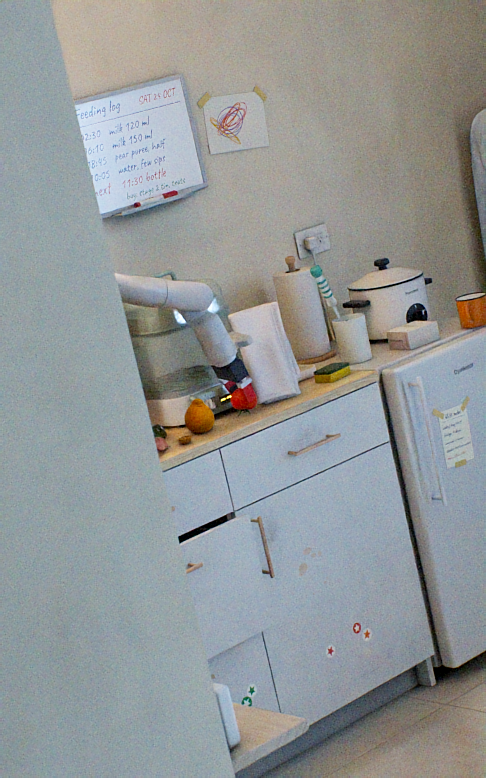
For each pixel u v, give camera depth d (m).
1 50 1.874
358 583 4.603
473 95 5.528
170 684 2.028
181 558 2.035
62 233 1.926
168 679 2.026
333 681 4.554
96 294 1.955
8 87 1.880
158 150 4.758
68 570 1.938
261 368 4.517
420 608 4.746
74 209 1.935
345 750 4.532
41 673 1.918
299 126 5.082
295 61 5.069
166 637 2.023
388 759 4.425
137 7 4.720
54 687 1.929
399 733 4.560
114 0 4.673
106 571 1.970
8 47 1.879
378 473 4.641
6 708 1.891
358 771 4.396
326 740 4.617
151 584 2.009
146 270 4.753
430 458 4.701
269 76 5.009
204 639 4.217
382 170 5.289
